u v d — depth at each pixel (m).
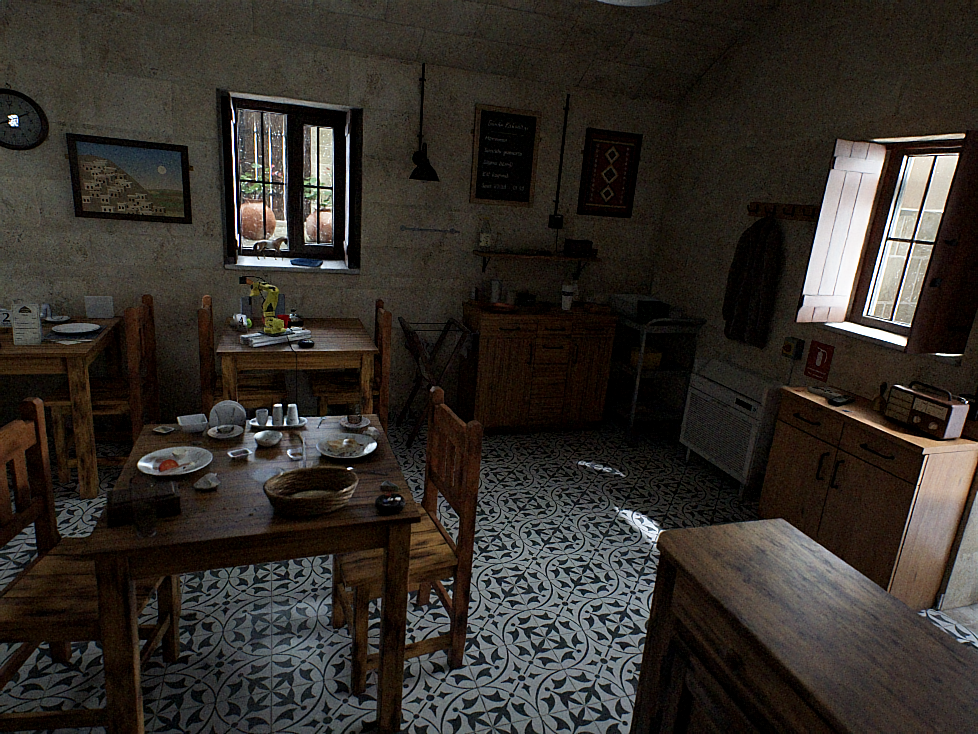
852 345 3.160
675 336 4.521
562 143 4.209
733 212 3.945
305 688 2.068
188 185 3.531
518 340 4.080
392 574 1.768
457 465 2.104
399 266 4.089
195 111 3.468
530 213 4.296
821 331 3.334
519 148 4.124
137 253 3.564
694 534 1.685
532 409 4.265
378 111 3.784
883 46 2.998
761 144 3.721
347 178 3.916
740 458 3.621
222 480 1.829
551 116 4.155
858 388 3.133
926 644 1.337
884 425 2.702
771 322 3.659
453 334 4.353
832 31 3.262
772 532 1.734
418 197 4.006
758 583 1.492
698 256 4.267
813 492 2.996
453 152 4.002
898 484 2.598
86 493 3.080
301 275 3.896
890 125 2.965
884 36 2.994
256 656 2.185
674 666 1.592
